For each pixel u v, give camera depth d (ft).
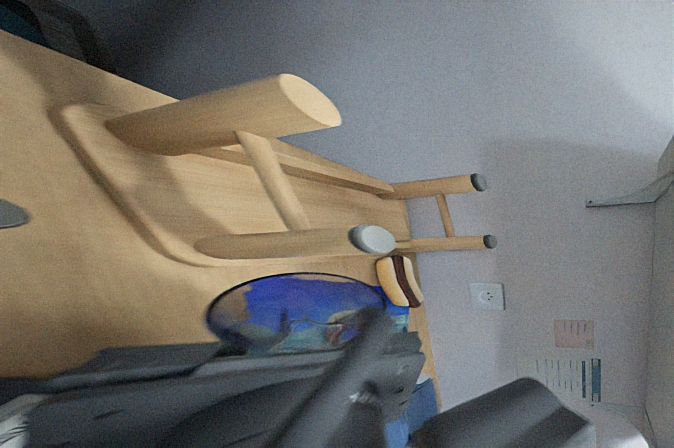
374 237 0.600
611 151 1.221
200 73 1.615
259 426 0.240
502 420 0.299
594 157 1.243
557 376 1.598
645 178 1.218
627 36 1.097
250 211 0.802
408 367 0.427
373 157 1.500
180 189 0.667
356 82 1.409
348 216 1.116
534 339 1.571
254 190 0.811
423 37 1.276
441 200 1.222
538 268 1.449
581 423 0.310
